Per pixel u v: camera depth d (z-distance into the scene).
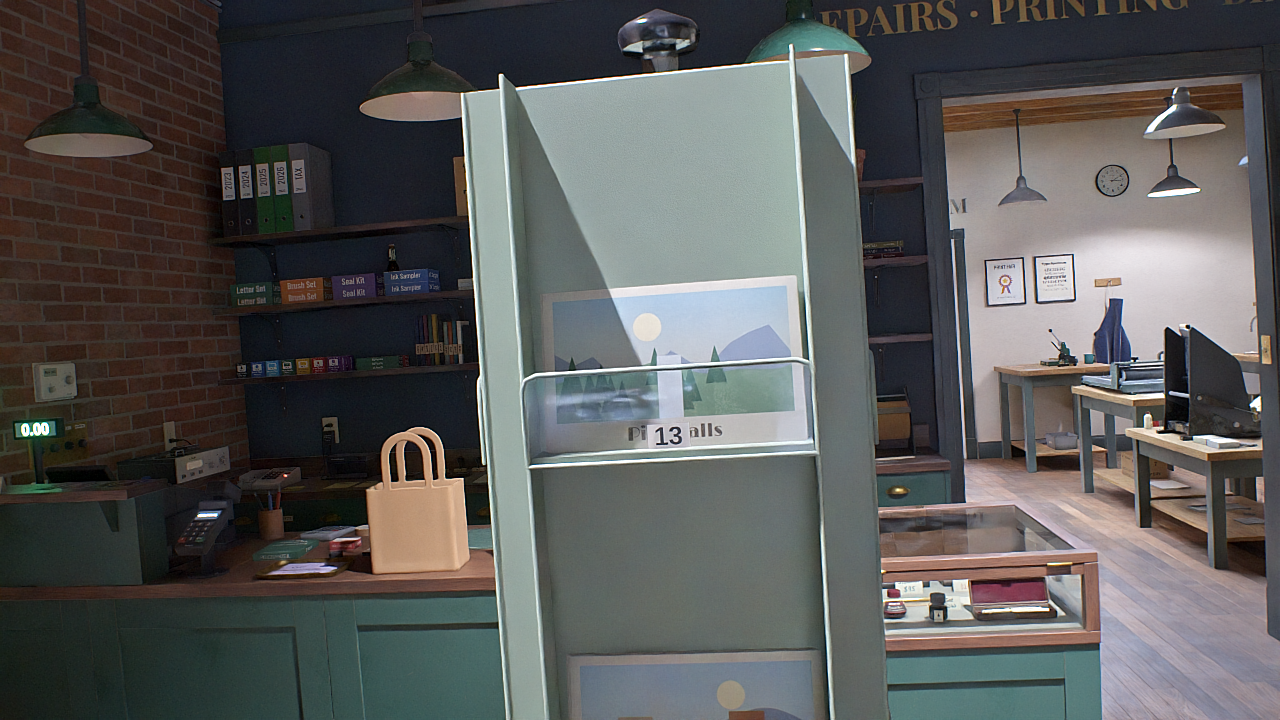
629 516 0.558
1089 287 9.297
